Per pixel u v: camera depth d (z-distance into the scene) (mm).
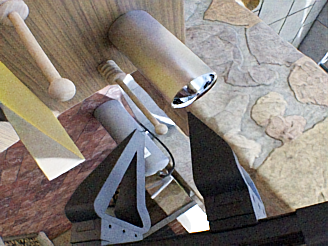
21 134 161
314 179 555
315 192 547
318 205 94
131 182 168
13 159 1677
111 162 155
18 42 186
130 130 1731
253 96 628
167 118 2820
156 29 224
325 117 608
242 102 615
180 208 3979
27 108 179
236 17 697
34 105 213
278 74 645
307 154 573
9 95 152
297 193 549
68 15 193
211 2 722
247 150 575
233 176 107
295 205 542
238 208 104
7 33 171
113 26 232
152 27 224
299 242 111
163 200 4020
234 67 642
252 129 604
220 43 674
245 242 97
